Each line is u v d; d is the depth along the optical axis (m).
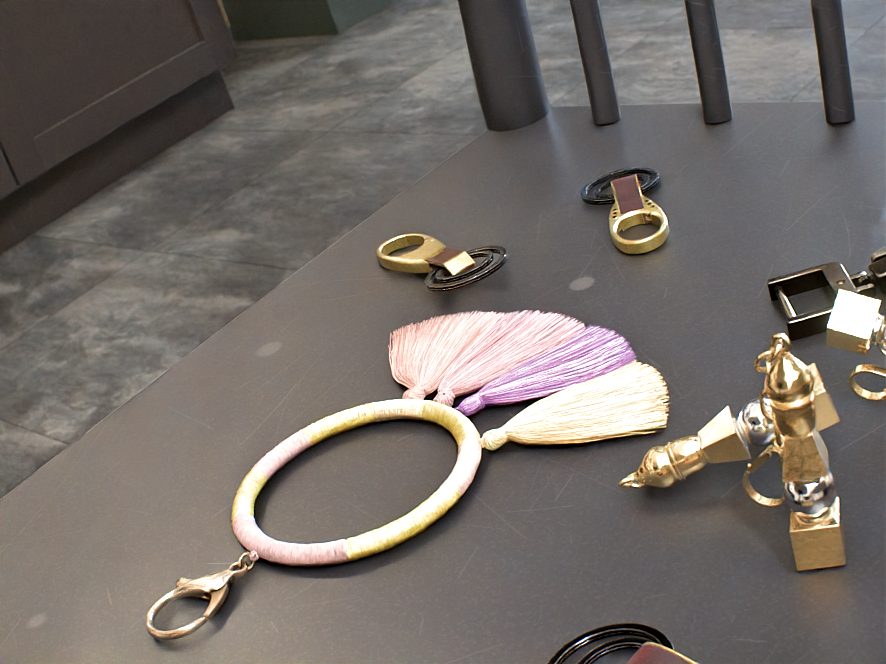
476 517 0.415
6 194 2.217
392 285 0.579
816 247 0.495
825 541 0.341
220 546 0.444
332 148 2.224
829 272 0.462
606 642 0.348
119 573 0.447
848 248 0.487
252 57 2.939
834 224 0.506
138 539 0.463
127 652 0.407
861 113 0.587
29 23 2.217
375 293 0.577
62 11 2.260
